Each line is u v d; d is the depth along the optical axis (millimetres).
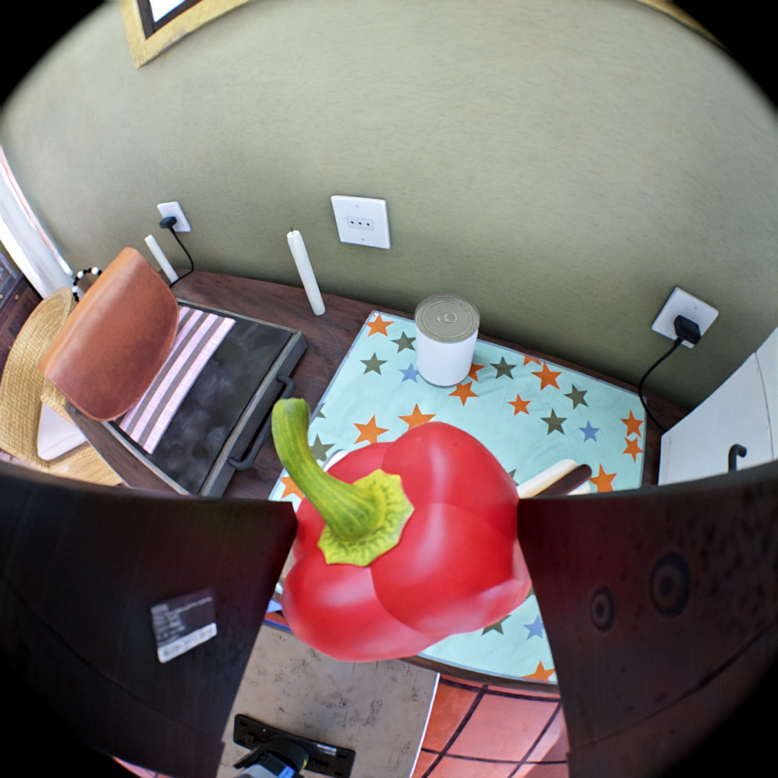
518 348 511
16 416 737
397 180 374
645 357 423
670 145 170
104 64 186
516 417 453
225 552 55
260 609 64
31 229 748
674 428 361
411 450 89
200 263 721
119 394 411
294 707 301
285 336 493
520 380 481
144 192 533
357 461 101
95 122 332
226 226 567
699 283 273
